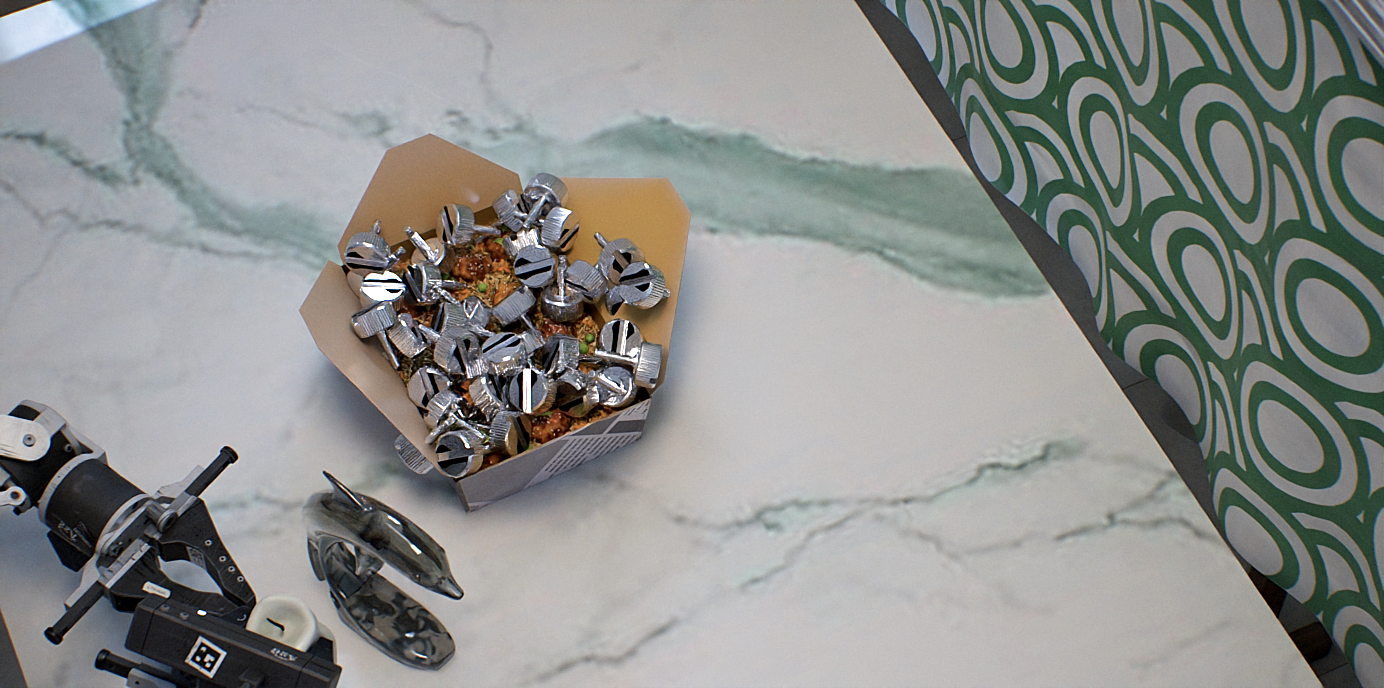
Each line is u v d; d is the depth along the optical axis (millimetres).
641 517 1819
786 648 1756
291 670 1459
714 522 1816
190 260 1958
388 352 1803
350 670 1750
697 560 1798
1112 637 1758
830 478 1837
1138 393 2797
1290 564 1753
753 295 1933
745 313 1923
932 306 1925
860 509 1821
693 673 1746
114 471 1683
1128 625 1764
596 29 2093
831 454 1849
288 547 1808
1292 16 1481
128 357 1906
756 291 1935
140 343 1913
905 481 1834
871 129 2027
